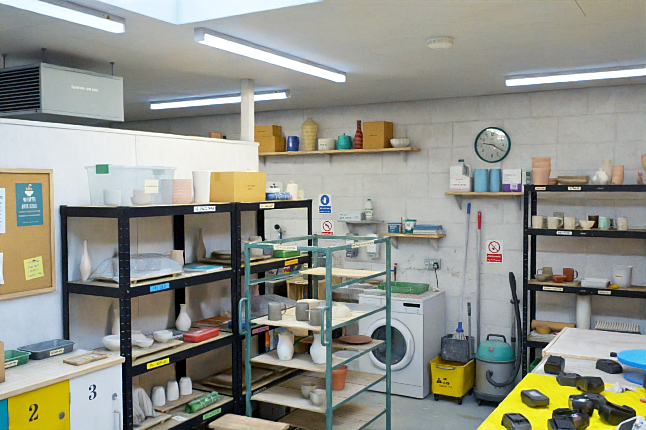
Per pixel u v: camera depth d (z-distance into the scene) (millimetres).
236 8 3018
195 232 4287
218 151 4476
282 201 4332
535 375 3061
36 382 2738
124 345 3170
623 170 4843
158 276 3571
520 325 5278
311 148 6452
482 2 2830
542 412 2562
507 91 5515
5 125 3104
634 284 5203
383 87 5261
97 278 3360
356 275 4152
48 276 3308
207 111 6882
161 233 4016
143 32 3353
